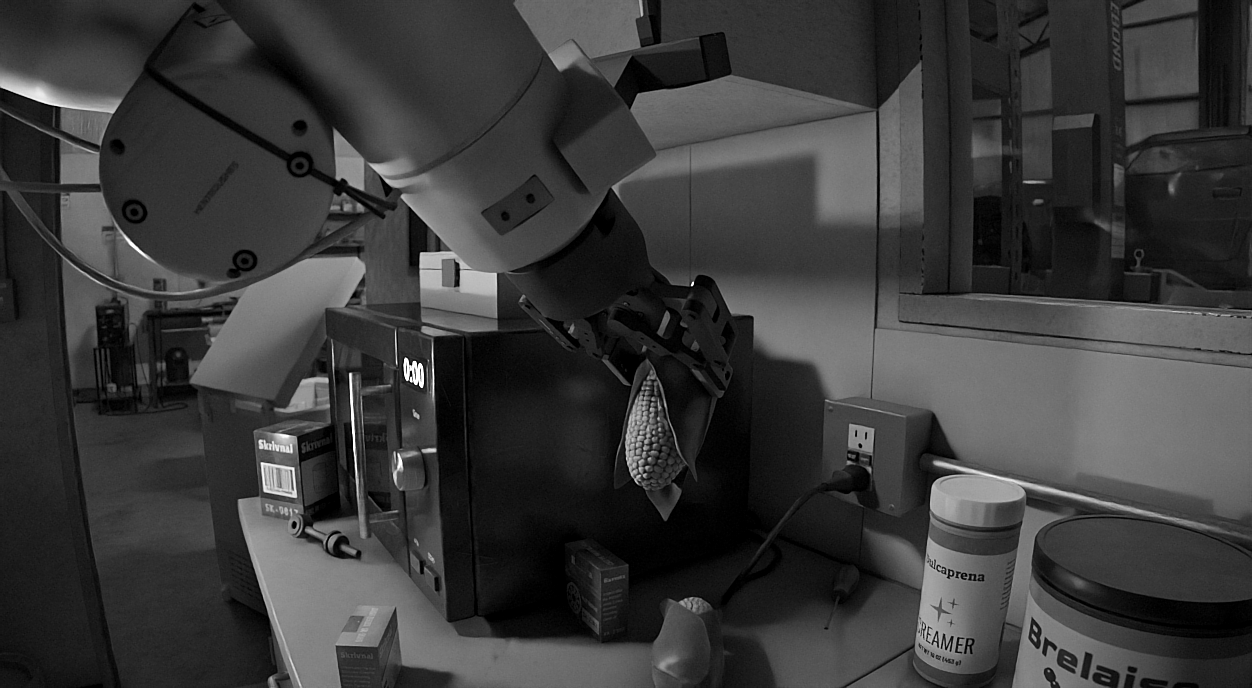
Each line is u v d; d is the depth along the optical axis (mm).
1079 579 380
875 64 729
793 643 630
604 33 608
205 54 249
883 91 728
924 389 711
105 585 2478
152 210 261
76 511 1643
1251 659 336
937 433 699
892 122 723
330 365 1009
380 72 260
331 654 603
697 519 800
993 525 508
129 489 3659
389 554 838
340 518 953
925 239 702
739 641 639
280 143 265
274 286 2508
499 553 666
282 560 803
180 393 6527
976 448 661
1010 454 630
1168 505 503
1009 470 631
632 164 320
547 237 331
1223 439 466
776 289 883
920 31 676
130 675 1899
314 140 272
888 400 750
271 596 708
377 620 558
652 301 395
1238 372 455
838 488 697
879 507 703
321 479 959
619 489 736
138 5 307
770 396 903
